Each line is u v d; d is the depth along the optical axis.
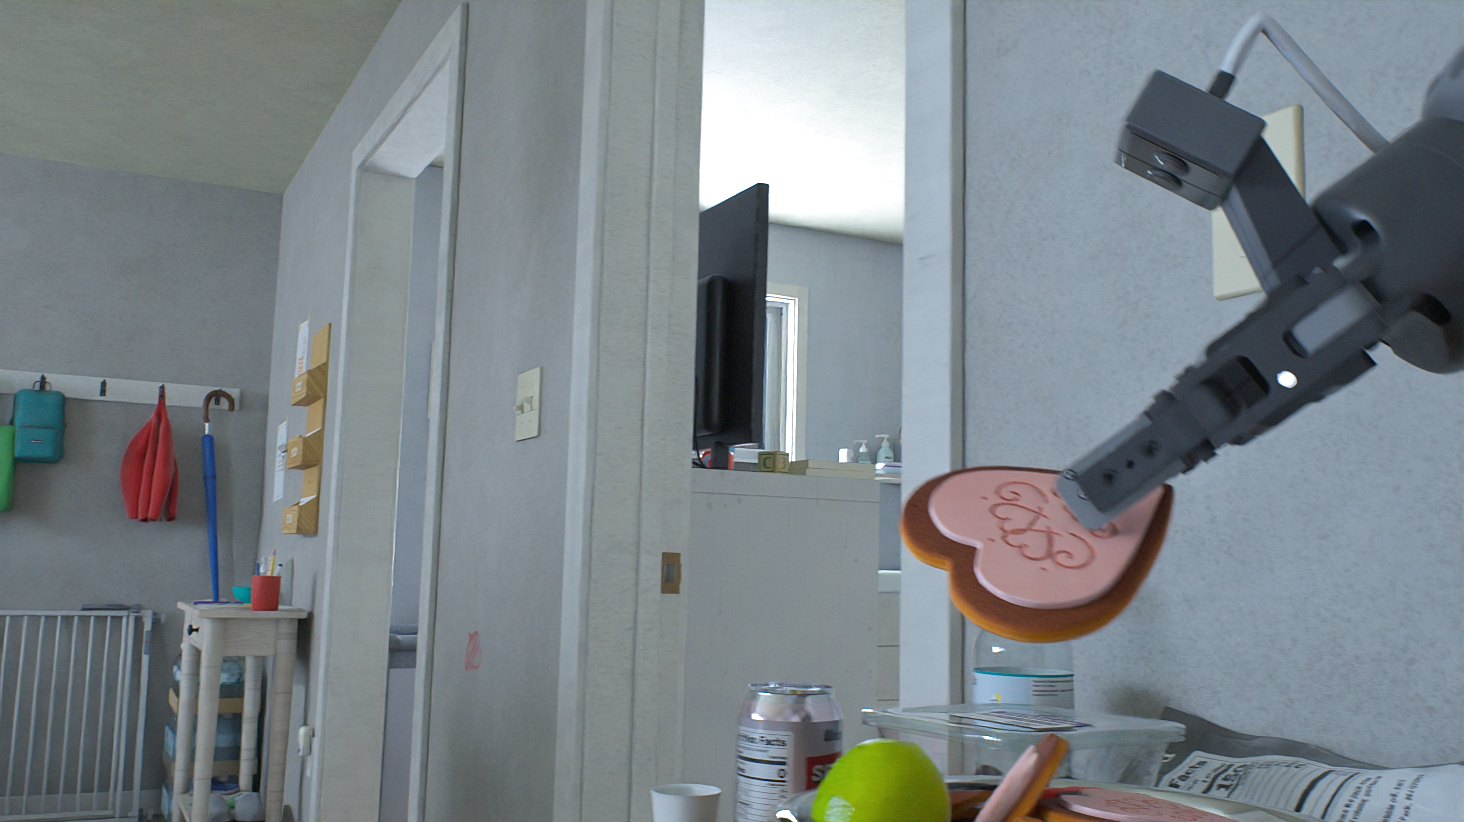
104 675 4.610
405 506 4.544
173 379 4.882
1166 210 0.891
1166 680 0.857
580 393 1.859
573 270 1.976
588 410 1.833
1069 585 0.399
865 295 5.553
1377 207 0.401
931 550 0.424
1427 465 0.704
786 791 0.758
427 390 4.623
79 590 4.663
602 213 1.874
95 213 4.815
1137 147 0.443
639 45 1.924
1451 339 0.400
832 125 4.175
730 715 1.969
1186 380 0.390
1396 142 0.420
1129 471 0.407
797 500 2.062
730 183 4.834
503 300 2.296
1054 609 0.395
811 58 3.632
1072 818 0.498
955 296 1.084
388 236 3.655
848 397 5.459
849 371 5.475
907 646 1.094
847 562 2.094
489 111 2.483
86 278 4.778
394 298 3.645
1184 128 0.428
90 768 4.622
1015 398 1.018
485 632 2.231
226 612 3.635
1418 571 0.704
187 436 4.884
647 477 1.845
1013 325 1.028
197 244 4.971
